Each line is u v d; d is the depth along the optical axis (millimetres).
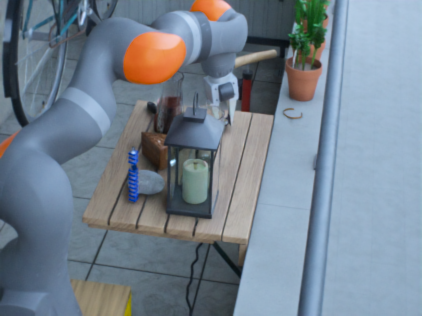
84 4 4149
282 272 2336
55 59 5039
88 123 2241
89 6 4242
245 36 2684
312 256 1733
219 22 2597
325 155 2038
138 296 3421
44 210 2131
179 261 3610
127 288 2528
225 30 2601
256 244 2429
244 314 2196
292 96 3110
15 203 2131
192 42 2503
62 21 4025
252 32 5140
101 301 2477
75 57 5066
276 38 5132
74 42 5227
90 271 3534
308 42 2996
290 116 3013
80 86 2268
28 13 3759
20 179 2129
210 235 2418
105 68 2333
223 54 2698
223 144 2796
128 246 3676
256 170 2681
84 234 3725
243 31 2665
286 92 3152
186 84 4858
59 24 3711
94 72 2300
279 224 2509
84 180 4054
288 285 2293
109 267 3557
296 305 2231
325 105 2244
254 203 2541
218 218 2474
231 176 2649
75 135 2240
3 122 4420
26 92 4712
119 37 2333
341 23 2652
